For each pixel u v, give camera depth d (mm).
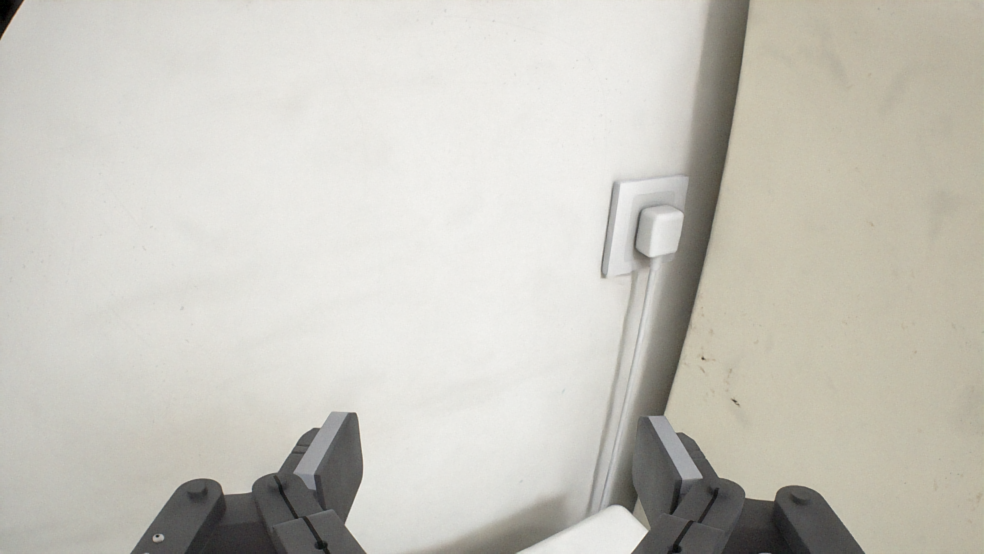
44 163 183
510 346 456
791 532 97
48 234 202
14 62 140
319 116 275
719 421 499
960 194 255
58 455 255
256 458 363
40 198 190
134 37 185
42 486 252
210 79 225
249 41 227
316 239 313
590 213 431
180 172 241
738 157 404
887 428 345
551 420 542
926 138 264
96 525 295
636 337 552
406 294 373
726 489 109
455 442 478
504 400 486
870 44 273
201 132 238
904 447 333
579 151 393
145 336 271
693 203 498
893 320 325
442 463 483
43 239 201
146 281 257
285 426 366
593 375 543
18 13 126
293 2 229
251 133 256
